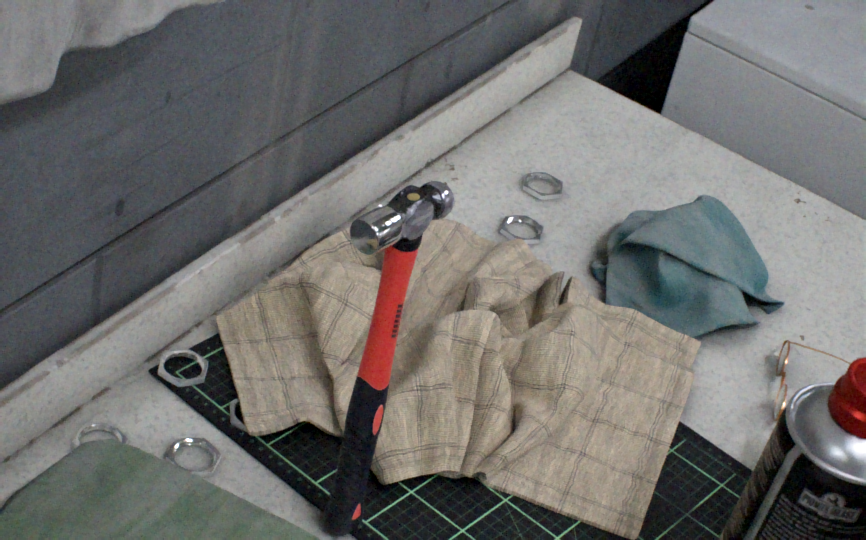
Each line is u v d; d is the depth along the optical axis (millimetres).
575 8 1817
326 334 1346
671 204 1653
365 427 1161
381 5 1437
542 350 1337
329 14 1368
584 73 1935
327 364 1337
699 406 1420
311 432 1304
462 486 1289
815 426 1095
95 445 1193
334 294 1355
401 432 1273
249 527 1156
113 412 1283
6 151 1086
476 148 1664
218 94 1282
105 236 1240
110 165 1201
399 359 1353
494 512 1274
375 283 1416
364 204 1544
